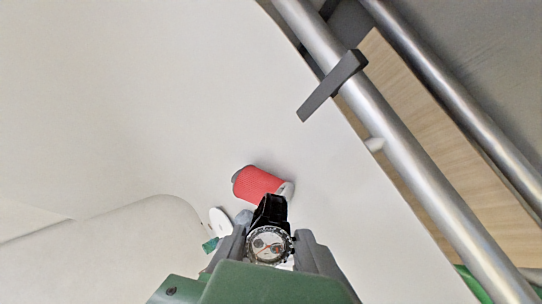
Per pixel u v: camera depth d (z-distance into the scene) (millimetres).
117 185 713
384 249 202
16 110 306
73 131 397
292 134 241
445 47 399
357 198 203
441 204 149
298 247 89
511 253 294
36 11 221
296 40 577
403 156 156
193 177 707
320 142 212
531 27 317
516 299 136
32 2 213
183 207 1159
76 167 505
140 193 902
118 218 1011
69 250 891
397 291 210
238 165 401
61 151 430
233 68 269
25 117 323
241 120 322
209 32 249
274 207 110
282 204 111
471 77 387
